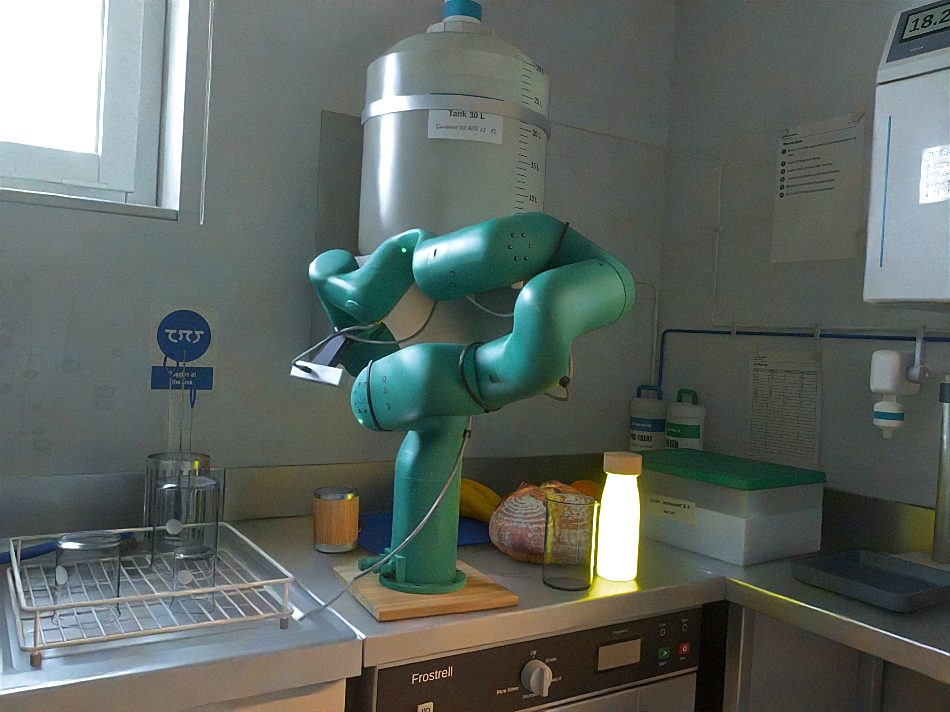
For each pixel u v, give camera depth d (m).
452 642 1.065
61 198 1.370
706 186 2.001
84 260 1.397
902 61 1.315
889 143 1.325
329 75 1.617
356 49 1.645
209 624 0.972
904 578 1.377
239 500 1.545
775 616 1.264
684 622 1.335
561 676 1.200
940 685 1.487
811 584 1.315
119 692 0.848
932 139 1.265
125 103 1.581
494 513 1.456
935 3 1.308
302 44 1.585
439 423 1.146
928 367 1.350
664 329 2.105
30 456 1.367
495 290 1.749
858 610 1.201
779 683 1.435
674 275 2.081
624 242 2.053
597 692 1.242
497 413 1.871
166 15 1.633
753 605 1.300
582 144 1.967
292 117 1.581
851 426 1.656
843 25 1.699
